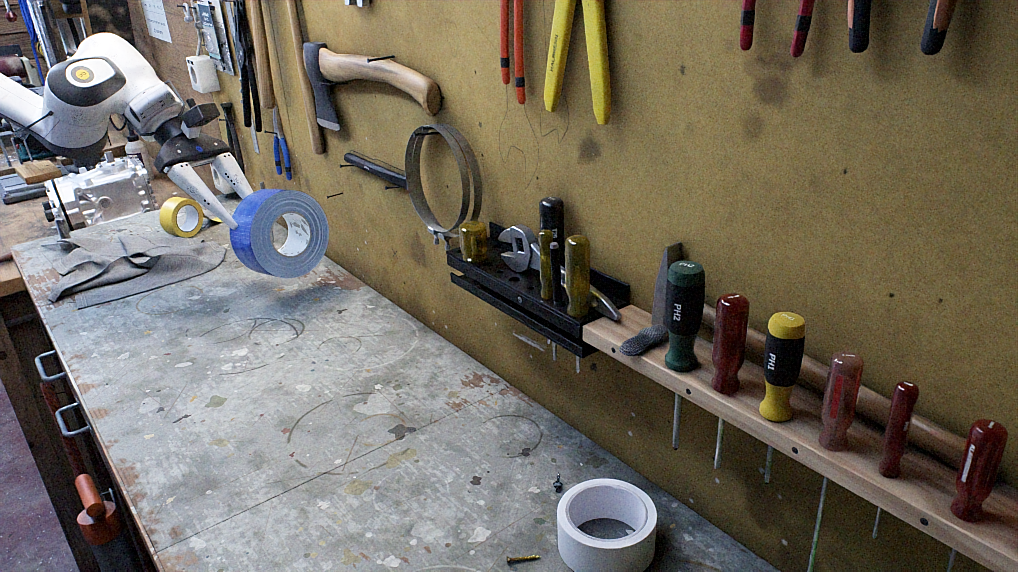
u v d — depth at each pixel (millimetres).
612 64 736
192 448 985
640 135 736
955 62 493
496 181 957
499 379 1092
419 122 1064
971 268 525
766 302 676
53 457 1923
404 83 1014
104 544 1164
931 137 520
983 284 522
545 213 843
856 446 596
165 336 1254
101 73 1210
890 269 573
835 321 625
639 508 799
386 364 1143
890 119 538
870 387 618
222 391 1100
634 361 737
